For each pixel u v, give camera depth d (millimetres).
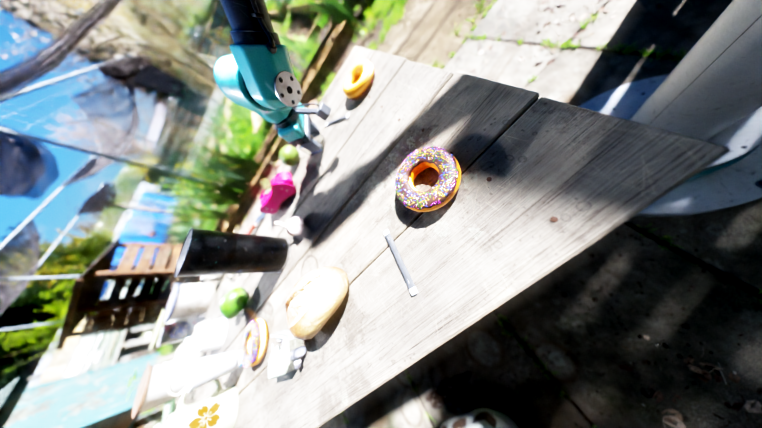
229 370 443
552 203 186
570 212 176
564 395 616
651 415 514
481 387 748
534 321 703
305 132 421
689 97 401
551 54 904
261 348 418
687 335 511
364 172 381
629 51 731
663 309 544
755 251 483
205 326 590
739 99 363
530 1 1039
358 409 1050
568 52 862
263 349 421
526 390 671
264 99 279
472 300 207
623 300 591
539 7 999
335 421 1120
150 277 3115
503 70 1034
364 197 362
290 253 483
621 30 763
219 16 10144
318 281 289
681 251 552
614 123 173
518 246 194
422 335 230
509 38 1060
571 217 175
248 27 232
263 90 270
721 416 458
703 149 140
